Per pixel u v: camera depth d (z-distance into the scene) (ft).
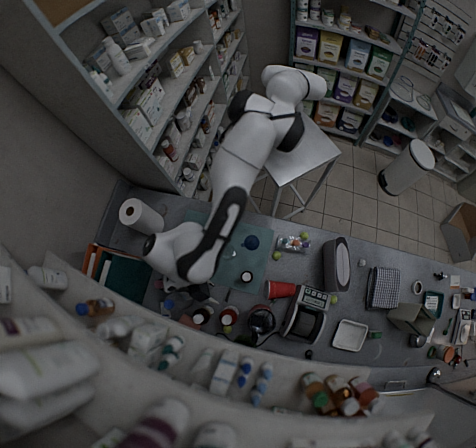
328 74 3.872
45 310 0.806
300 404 1.019
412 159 3.454
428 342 1.524
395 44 2.127
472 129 1.961
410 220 4.578
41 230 1.897
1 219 1.342
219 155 1.400
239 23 3.870
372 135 5.311
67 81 1.099
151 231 2.780
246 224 2.760
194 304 2.595
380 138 5.044
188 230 1.686
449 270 1.728
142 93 2.035
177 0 1.785
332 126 5.593
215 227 1.361
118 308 1.539
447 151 3.371
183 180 3.910
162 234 1.707
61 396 0.453
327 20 2.425
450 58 1.421
